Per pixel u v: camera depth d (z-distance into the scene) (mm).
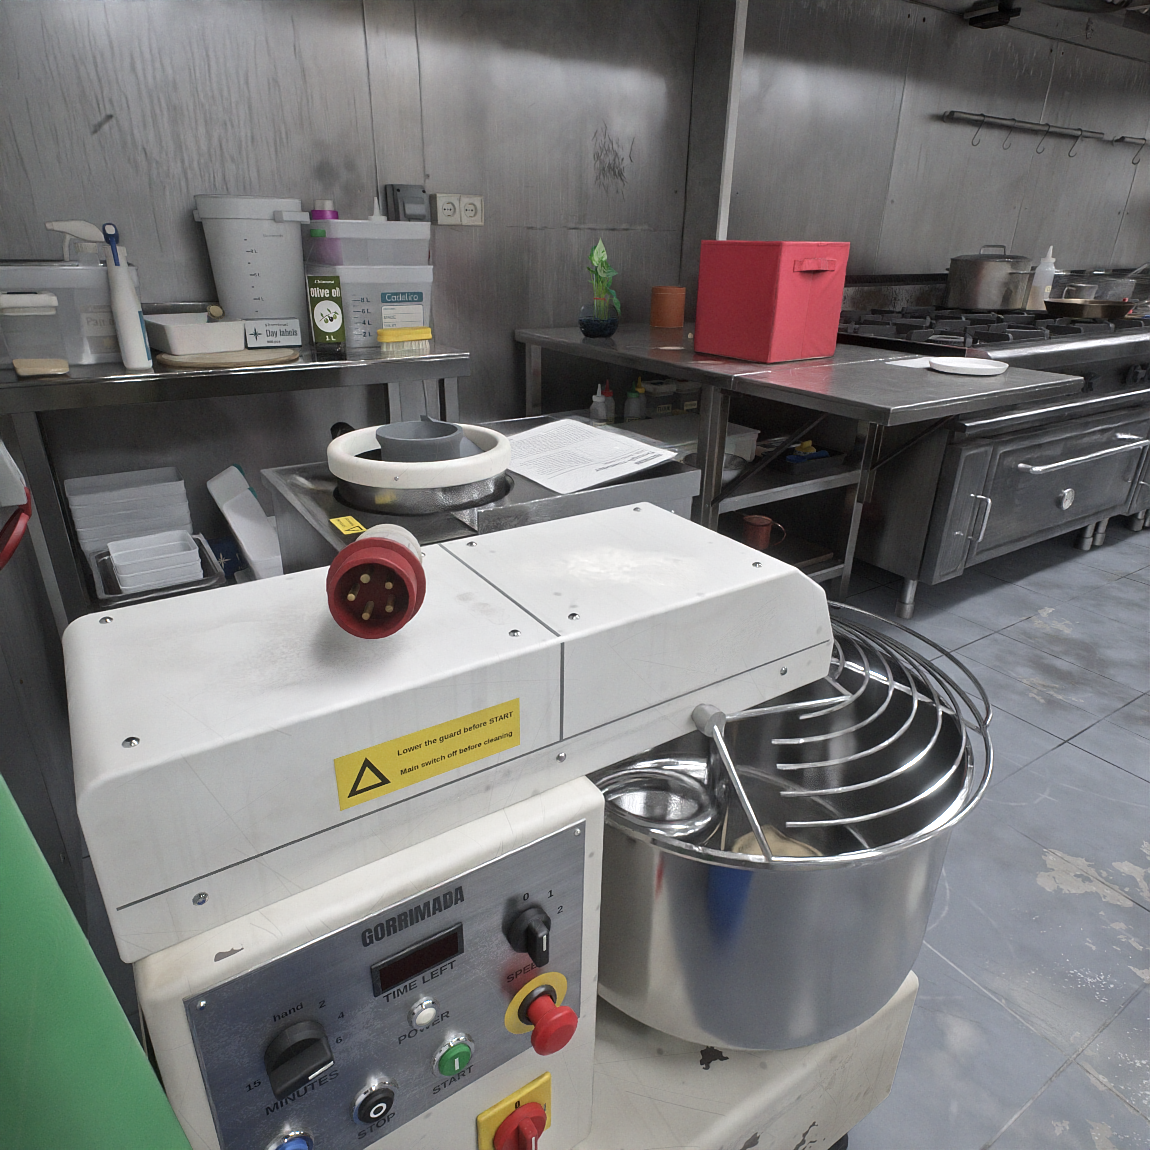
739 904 664
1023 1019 1207
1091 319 2932
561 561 666
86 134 1835
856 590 2668
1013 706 2015
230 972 448
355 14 2049
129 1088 92
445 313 2460
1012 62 3246
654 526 750
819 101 2763
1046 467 2348
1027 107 3399
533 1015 601
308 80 2041
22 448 1544
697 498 2016
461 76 2245
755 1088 789
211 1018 449
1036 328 2621
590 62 2441
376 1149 574
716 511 2015
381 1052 538
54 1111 83
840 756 1051
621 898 715
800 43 2634
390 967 510
